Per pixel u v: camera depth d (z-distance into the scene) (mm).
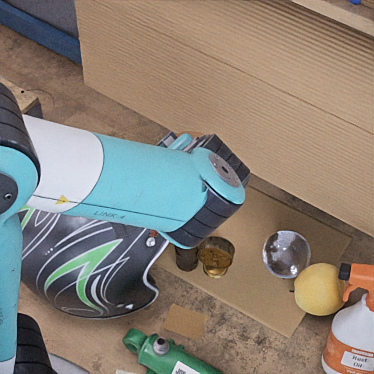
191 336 1289
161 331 1294
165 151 704
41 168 600
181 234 735
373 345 1136
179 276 1359
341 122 1020
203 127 1202
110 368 1252
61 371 974
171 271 1365
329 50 1002
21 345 835
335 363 1206
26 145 570
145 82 1214
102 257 1143
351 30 1009
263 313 1316
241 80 1081
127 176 655
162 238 1182
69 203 633
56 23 1681
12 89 1377
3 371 760
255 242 1405
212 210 723
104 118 1587
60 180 614
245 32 1044
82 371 975
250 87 1079
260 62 1044
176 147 909
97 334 1289
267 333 1294
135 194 664
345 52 996
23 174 575
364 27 841
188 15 1078
